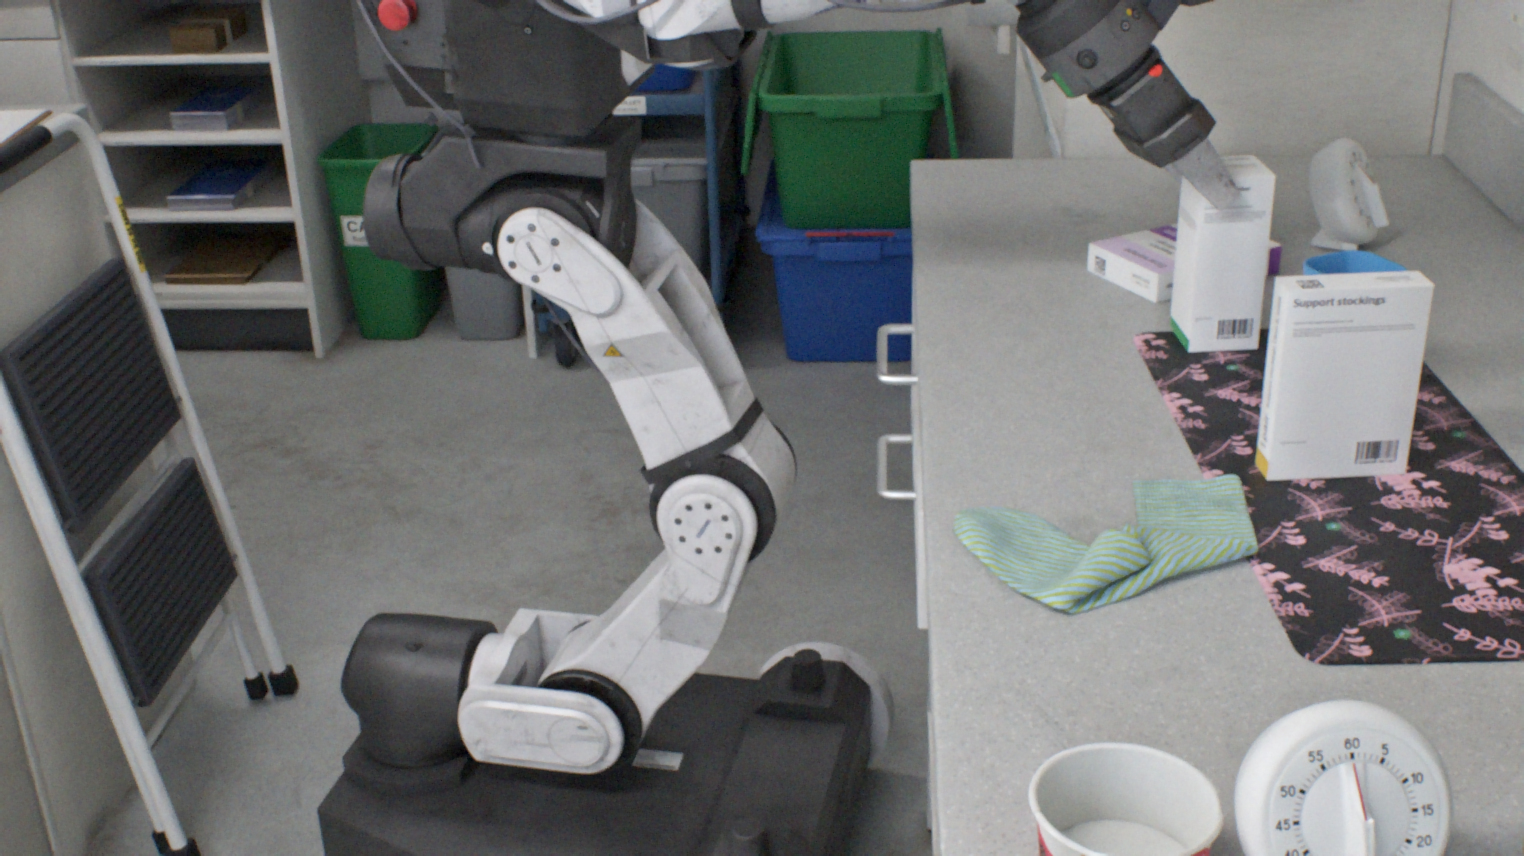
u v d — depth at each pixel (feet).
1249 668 3.219
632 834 6.636
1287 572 3.518
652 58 4.328
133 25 12.703
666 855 6.516
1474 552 3.563
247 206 12.344
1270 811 2.534
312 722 8.354
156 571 7.400
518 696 6.602
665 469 6.097
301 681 8.684
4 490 6.794
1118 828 2.765
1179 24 6.301
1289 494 3.822
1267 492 3.834
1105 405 4.295
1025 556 3.609
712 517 6.011
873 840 7.396
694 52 4.274
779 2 4.143
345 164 12.110
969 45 13.028
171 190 12.769
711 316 6.188
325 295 12.587
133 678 7.132
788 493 6.320
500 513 10.247
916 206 5.779
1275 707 3.104
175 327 12.725
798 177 11.504
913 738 8.053
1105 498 3.848
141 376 7.498
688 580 6.149
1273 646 3.284
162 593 7.411
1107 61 4.200
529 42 5.366
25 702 6.966
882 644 8.795
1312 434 3.835
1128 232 5.462
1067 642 3.323
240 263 12.718
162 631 7.374
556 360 12.341
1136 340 4.648
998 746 3.028
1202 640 3.312
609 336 5.878
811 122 11.292
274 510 10.390
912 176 6.090
